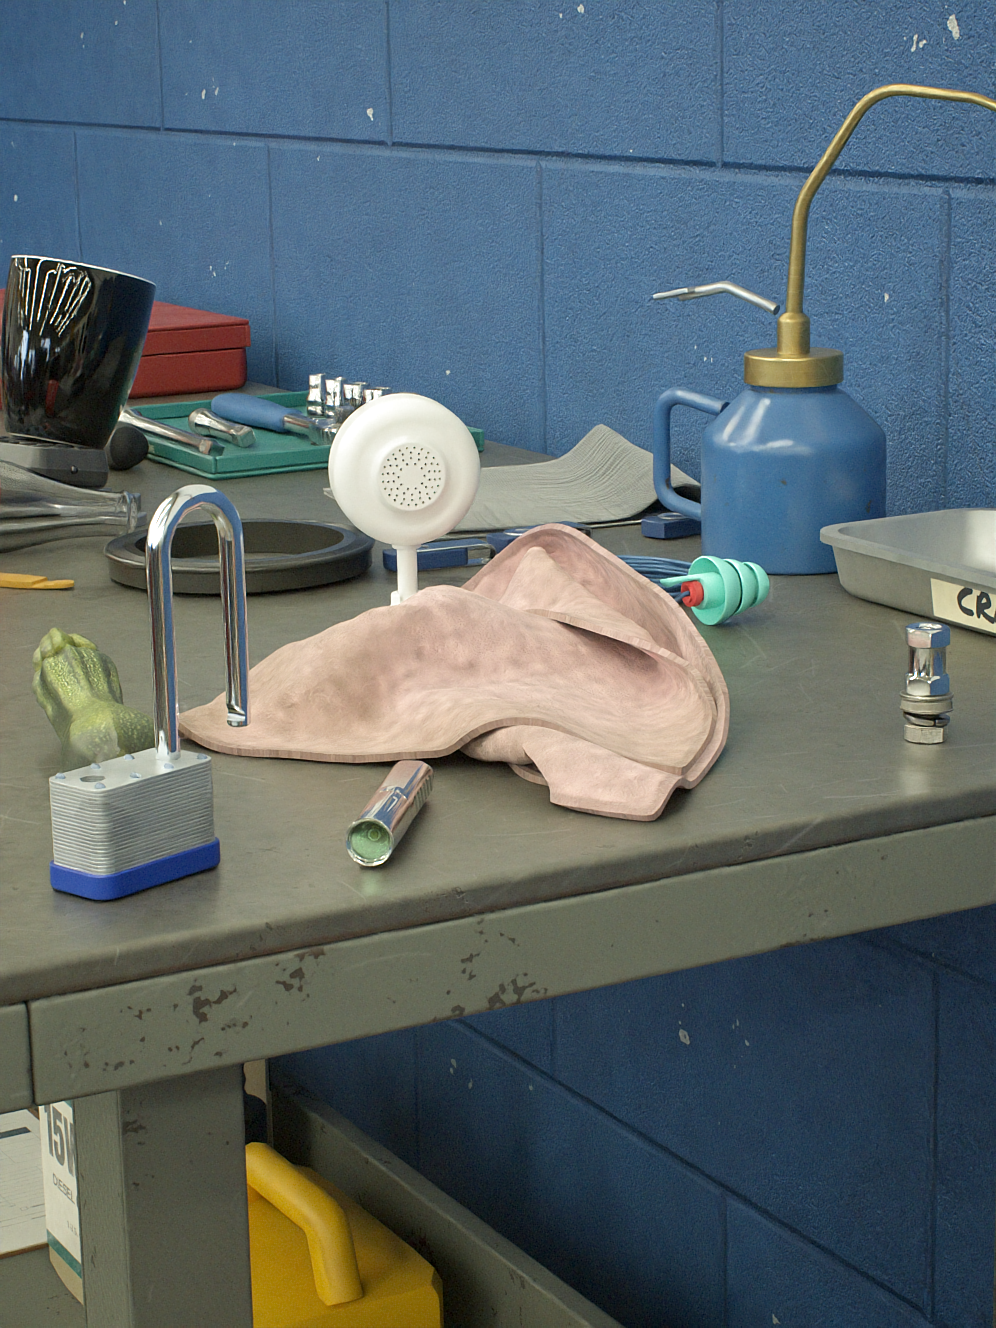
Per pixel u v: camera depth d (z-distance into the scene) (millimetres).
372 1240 1668
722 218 1555
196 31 2161
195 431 1786
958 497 1402
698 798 955
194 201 2207
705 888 914
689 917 914
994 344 1361
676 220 1597
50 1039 810
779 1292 1648
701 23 1549
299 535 1404
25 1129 2226
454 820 935
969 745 1016
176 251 2253
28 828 936
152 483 1633
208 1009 833
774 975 1608
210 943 829
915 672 1014
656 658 1060
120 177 2339
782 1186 1630
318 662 1040
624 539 1428
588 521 1460
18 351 1567
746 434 1324
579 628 1101
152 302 1596
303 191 2028
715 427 1344
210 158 2169
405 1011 867
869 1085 1538
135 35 2270
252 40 2072
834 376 1333
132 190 2319
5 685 1140
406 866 885
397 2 1863
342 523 1490
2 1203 2087
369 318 1960
